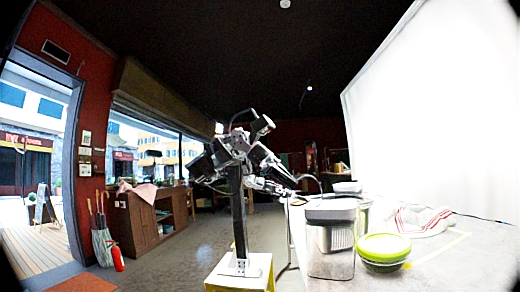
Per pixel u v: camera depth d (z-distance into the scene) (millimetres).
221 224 2967
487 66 248
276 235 2327
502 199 228
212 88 3121
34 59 501
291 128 5649
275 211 3794
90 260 978
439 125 568
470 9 219
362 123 1372
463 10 251
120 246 1385
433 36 467
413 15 534
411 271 264
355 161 1604
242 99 3819
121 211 1404
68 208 1001
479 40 242
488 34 195
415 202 746
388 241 351
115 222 1425
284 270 1379
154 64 2029
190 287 1076
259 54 2232
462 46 335
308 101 4201
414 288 207
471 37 273
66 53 814
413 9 489
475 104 344
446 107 503
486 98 290
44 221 1365
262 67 2583
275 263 1529
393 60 828
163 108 2628
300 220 876
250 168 1064
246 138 438
